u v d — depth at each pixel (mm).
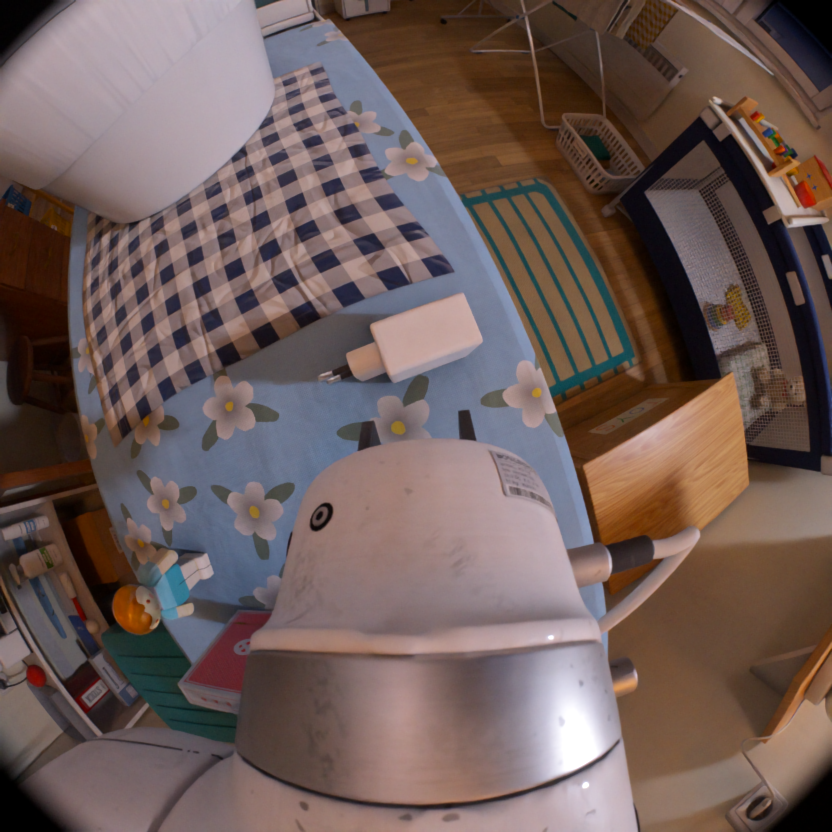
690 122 727
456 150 1085
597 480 670
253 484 194
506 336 197
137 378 189
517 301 1096
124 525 191
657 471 675
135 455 191
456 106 1080
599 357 1108
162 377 190
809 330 411
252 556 194
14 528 452
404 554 56
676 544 65
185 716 394
